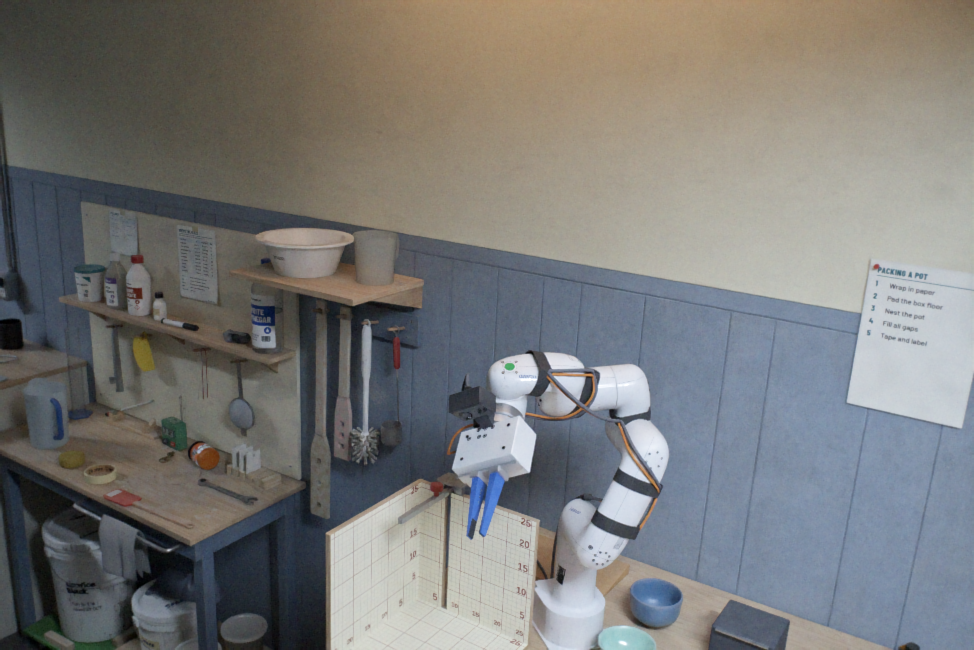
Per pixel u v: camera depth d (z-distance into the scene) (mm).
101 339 2957
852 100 1569
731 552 1884
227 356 2620
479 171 2025
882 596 1727
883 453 1669
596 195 1879
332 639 1587
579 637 1674
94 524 2875
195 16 2417
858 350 1649
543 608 1704
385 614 1719
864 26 1532
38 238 3066
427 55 2035
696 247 1784
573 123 1873
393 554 1702
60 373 2985
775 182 1672
